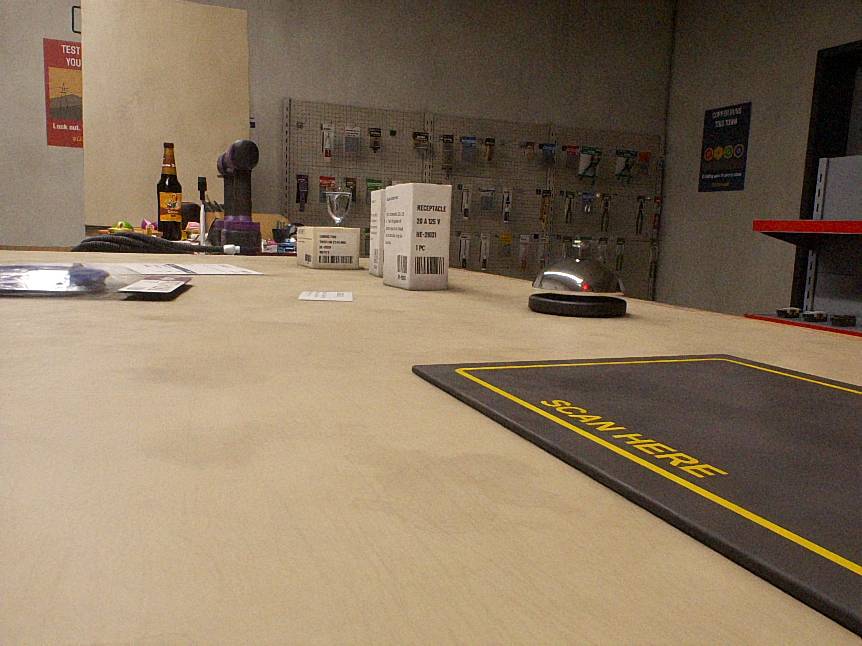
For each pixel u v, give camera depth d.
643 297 5.908
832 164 2.457
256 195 4.737
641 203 5.627
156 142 3.556
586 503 0.197
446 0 5.032
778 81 4.812
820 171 2.489
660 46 5.712
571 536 0.176
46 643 0.125
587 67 5.501
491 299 0.751
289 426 0.260
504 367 0.363
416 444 0.244
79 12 4.242
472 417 0.281
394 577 0.152
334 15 4.769
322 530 0.173
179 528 0.172
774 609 0.145
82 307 0.563
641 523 0.185
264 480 0.205
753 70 5.005
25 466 0.210
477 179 5.236
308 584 0.148
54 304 0.575
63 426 0.250
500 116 5.294
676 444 0.242
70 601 0.138
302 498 0.193
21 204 4.261
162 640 0.127
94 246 1.398
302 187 4.631
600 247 5.552
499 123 5.242
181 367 0.354
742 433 0.259
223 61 3.691
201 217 1.711
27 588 0.143
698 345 0.490
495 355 0.421
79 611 0.135
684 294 5.652
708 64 5.397
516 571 0.157
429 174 5.087
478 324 0.553
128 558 0.156
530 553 0.165
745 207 5.077
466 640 0.130
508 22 5.220
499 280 1.030
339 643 0.127
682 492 0.197
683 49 5.642
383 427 0.263
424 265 0.821
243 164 1.491
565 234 5.564
